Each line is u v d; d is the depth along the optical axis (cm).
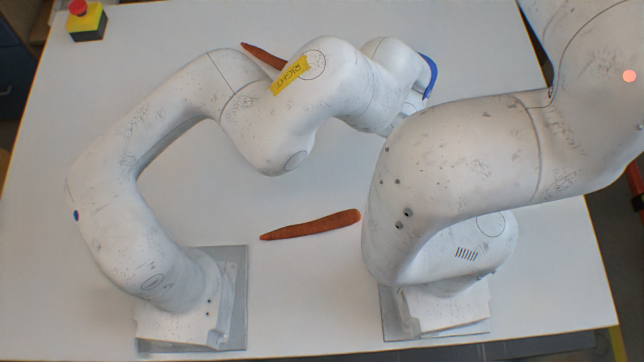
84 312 68.6
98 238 44.1
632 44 19.6
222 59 47.7
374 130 56.5
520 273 72.5
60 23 95.8
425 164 26.3
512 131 26.2
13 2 131.2
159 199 77.3
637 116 21.5
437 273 45.1
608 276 157.3
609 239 163.7
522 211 77.3
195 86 47.8
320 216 76.4
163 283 47.9
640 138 22.9
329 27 95.1
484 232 44.7
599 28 20.7
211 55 48.2
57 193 77.5
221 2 98.2
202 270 62.8
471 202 27.0
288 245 74.1
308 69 42.4
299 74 42.7
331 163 80.8
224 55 48.1
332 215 74.0
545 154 26.2
